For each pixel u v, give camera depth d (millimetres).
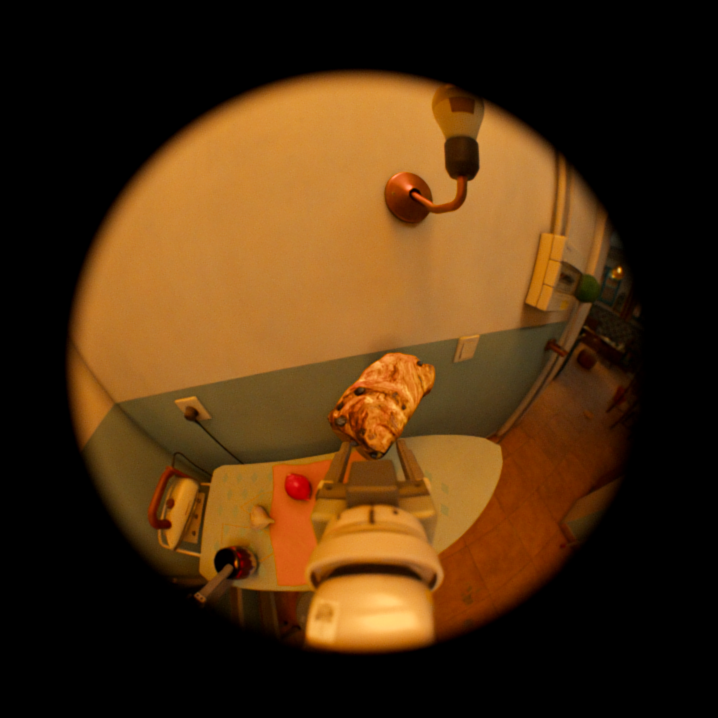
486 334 427
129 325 171
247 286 230
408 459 159
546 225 242
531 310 427
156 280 162
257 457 516
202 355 268
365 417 204
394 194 187
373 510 68
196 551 288
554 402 1387
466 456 437
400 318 335
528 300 376
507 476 938
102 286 103
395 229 232
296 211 186
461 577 469
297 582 194
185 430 365
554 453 926
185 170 87
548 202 197
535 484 795
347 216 207
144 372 233
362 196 191
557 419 1194
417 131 125
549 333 564
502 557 481
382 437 196
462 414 700
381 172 170
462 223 237
